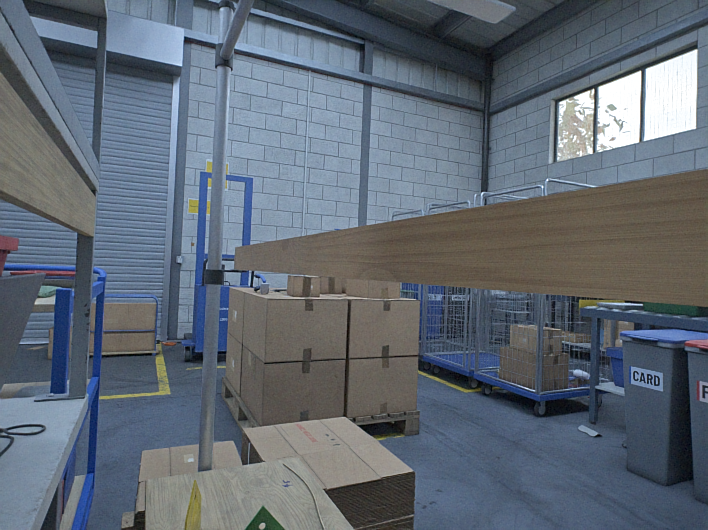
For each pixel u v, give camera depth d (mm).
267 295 2635
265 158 6348
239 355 2958
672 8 5254
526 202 216
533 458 2467
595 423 3088
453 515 1850
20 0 293
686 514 1933
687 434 2246
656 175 5332
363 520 1282
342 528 714
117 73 5510
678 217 154
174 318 5831
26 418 670
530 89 7044
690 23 4975
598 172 6023
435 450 2523
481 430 2880
